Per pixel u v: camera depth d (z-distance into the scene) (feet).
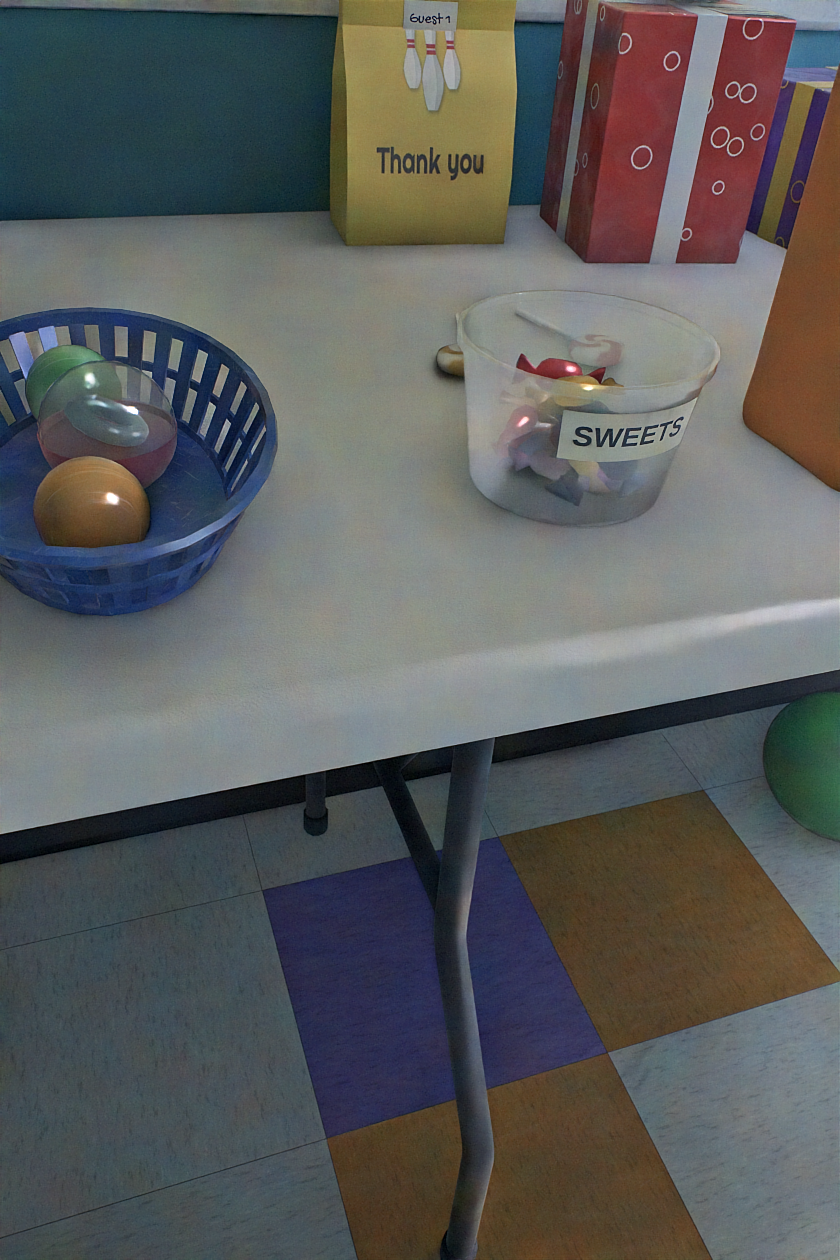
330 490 1.569
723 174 2.486
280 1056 3.364
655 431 1.415
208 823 4.148
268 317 2.135
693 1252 2.959
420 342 2.076
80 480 1.245
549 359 1.639
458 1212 2.662
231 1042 3.393
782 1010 3.617
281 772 1.235
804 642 1.418
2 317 2.047
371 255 2.511
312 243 2.560
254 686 1.191
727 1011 3.601
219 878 3.930
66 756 1.114
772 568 1.467
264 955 3.668
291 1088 3.279
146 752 1.144
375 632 1.288
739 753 4.677
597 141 2.424
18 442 1.611
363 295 2.278
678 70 2.318
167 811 4.055
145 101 2.537
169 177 2.661
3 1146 3.079
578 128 2.535
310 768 1.249
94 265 2.329
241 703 1.173
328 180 2.797
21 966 3.572
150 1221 2.937
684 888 4.029
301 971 3.625
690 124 2.396
